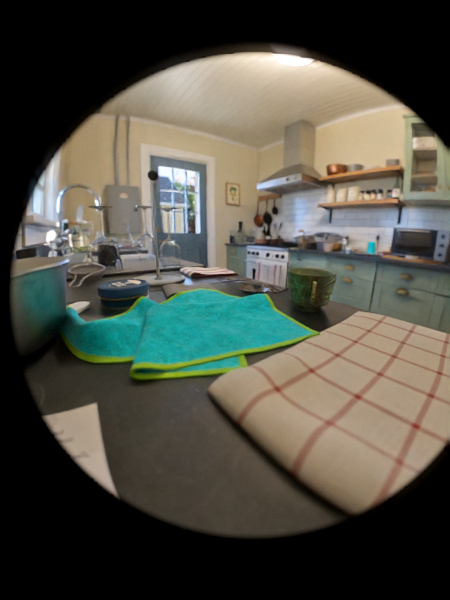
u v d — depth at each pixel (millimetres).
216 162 2915
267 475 103
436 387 158
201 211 2972
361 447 102
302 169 2258
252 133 2703
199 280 572
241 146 3074
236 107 2070
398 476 81
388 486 77
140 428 127
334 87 1599
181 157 2601
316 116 2175
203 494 91
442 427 117
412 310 1458
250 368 174
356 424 127
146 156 2351
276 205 3185
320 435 111
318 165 2512
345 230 2383
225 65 1374
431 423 122
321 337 252
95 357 193
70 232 1226
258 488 96
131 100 1751
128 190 2270
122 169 2246
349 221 2327
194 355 208
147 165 2385
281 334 263
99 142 2012
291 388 162
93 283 510
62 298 211
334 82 1520
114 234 2376
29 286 157
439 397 146
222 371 189
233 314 316
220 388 156
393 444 110
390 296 1573
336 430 117
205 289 447
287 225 3063
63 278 211
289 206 2978
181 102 1929
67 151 1772
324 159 2432
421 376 174
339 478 89
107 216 2283
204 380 179
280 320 306
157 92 1693
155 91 1669
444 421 122
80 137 1862
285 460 105
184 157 2621
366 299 1724
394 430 121
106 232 2318
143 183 2415
